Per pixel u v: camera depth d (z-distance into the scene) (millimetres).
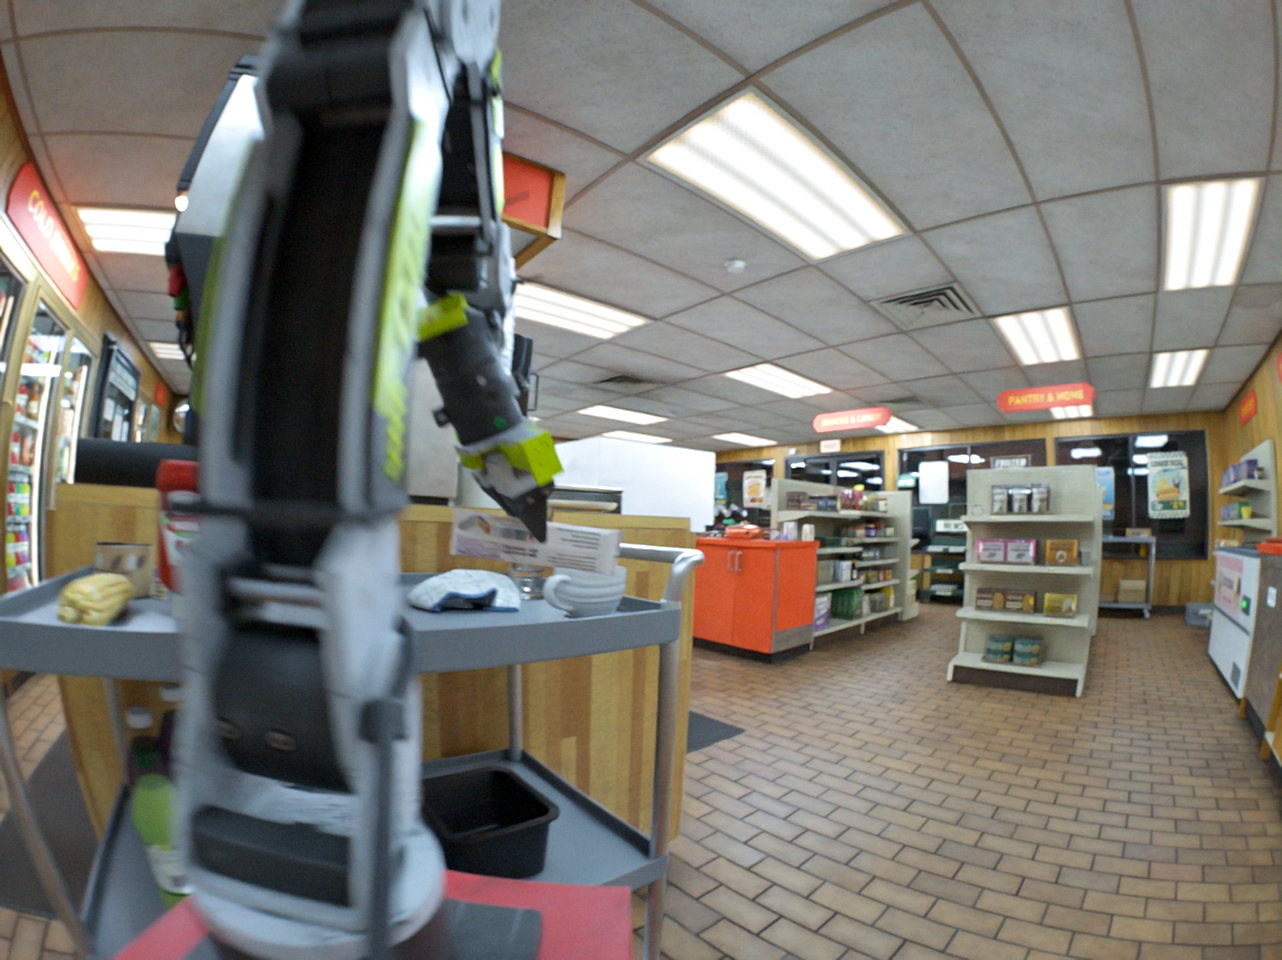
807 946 864
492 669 954
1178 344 2335
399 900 118
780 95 1329
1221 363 2323
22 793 166
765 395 5401
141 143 1079
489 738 940
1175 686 1893
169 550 403
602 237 2373
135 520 563
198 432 128
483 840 505
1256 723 997
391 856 82
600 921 206
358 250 159
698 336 3752
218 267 124
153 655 278
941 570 5994
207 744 120
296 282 156
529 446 348
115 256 1774
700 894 1108
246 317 144
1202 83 520
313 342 160
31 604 281
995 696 2446
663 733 608
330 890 102
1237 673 1410
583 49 1178
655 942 590
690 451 5051
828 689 2894
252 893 95
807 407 5817
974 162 1439
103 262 1781
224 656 127
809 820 1460
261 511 119
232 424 144
